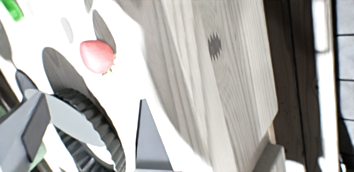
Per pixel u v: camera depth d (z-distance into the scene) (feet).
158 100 0.674
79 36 0.772
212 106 0.652
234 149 0.822
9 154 0.444
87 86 0.891
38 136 0.537
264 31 0.926
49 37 0.899
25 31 1.003
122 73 0.721
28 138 0.495
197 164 0.697
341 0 2.722
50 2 0.795
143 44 0.610
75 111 0.860
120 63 0.704
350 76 3.002
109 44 0.696
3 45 1.242
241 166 0.862
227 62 0.761
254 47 0.878
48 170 1.904
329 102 2.345
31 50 1.054
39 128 0.540
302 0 2.102
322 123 2.477
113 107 0.843
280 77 2.527
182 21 0.552
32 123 0.508
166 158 0.461
